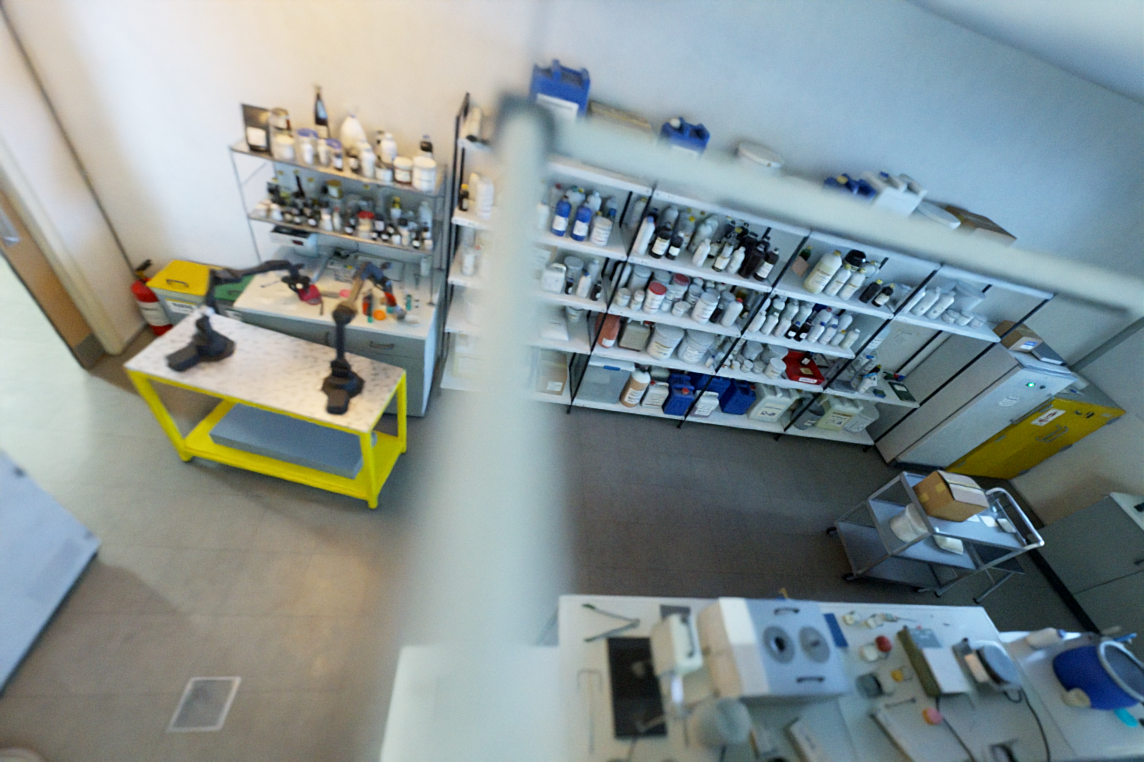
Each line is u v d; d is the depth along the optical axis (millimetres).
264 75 2368
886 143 2826
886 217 829
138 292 2989
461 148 2649
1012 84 2630
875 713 1898
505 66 2408
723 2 2274
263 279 2689
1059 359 3697
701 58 2439
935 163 2938
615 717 1654
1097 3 920
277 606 2366
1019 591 3863
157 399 2366
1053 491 4540
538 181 517
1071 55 1841
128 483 2567
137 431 2774
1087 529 3786
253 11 2183
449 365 3639
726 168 750
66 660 2019
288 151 2257
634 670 1776
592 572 2953
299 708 2121
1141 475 3969
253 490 2725
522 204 451
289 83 2401
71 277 2652
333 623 2382
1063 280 951
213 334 2322
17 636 1900
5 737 1824
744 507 3667
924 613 2356
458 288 3391
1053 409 3948
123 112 2446
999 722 2063
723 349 3783
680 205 3032
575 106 2268
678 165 731
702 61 2449
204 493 2640
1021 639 2412
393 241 2633
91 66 2295
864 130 2762
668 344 3349
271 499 2718
